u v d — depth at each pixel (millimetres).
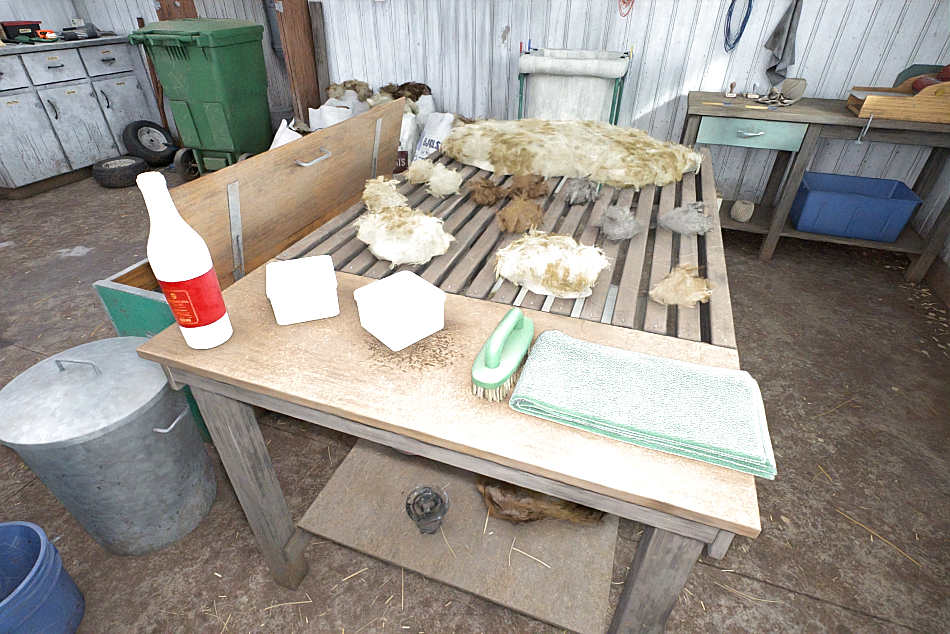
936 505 1505
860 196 2533
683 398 693
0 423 1095
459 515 1250
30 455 1101
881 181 2751
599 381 722
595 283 997
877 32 2518
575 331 859
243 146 3759
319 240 1173
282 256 1093
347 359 795
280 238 1634
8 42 3445
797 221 2741
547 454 635
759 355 2111
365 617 1238
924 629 1216
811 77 2707
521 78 2730
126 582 1309
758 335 2231
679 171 1496
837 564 1352
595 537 1201
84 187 3829
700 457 625
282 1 3262
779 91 2790
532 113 2865
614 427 651
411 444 724
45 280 2634
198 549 1385
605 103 2699
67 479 1148
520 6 3010
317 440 1716
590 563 1147
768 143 2501
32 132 3537
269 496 1096
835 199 2590
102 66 3887
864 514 1480
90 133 3901
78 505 1215
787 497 1528
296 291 836
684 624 1225
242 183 1354
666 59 2894
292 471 1607
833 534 1426
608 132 1629
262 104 3884
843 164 2870
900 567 1345
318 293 855
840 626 1222
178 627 1218
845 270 2738
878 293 2535
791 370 2030
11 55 3339
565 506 1126
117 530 1286
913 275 2606
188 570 1336
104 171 3724
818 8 2547
